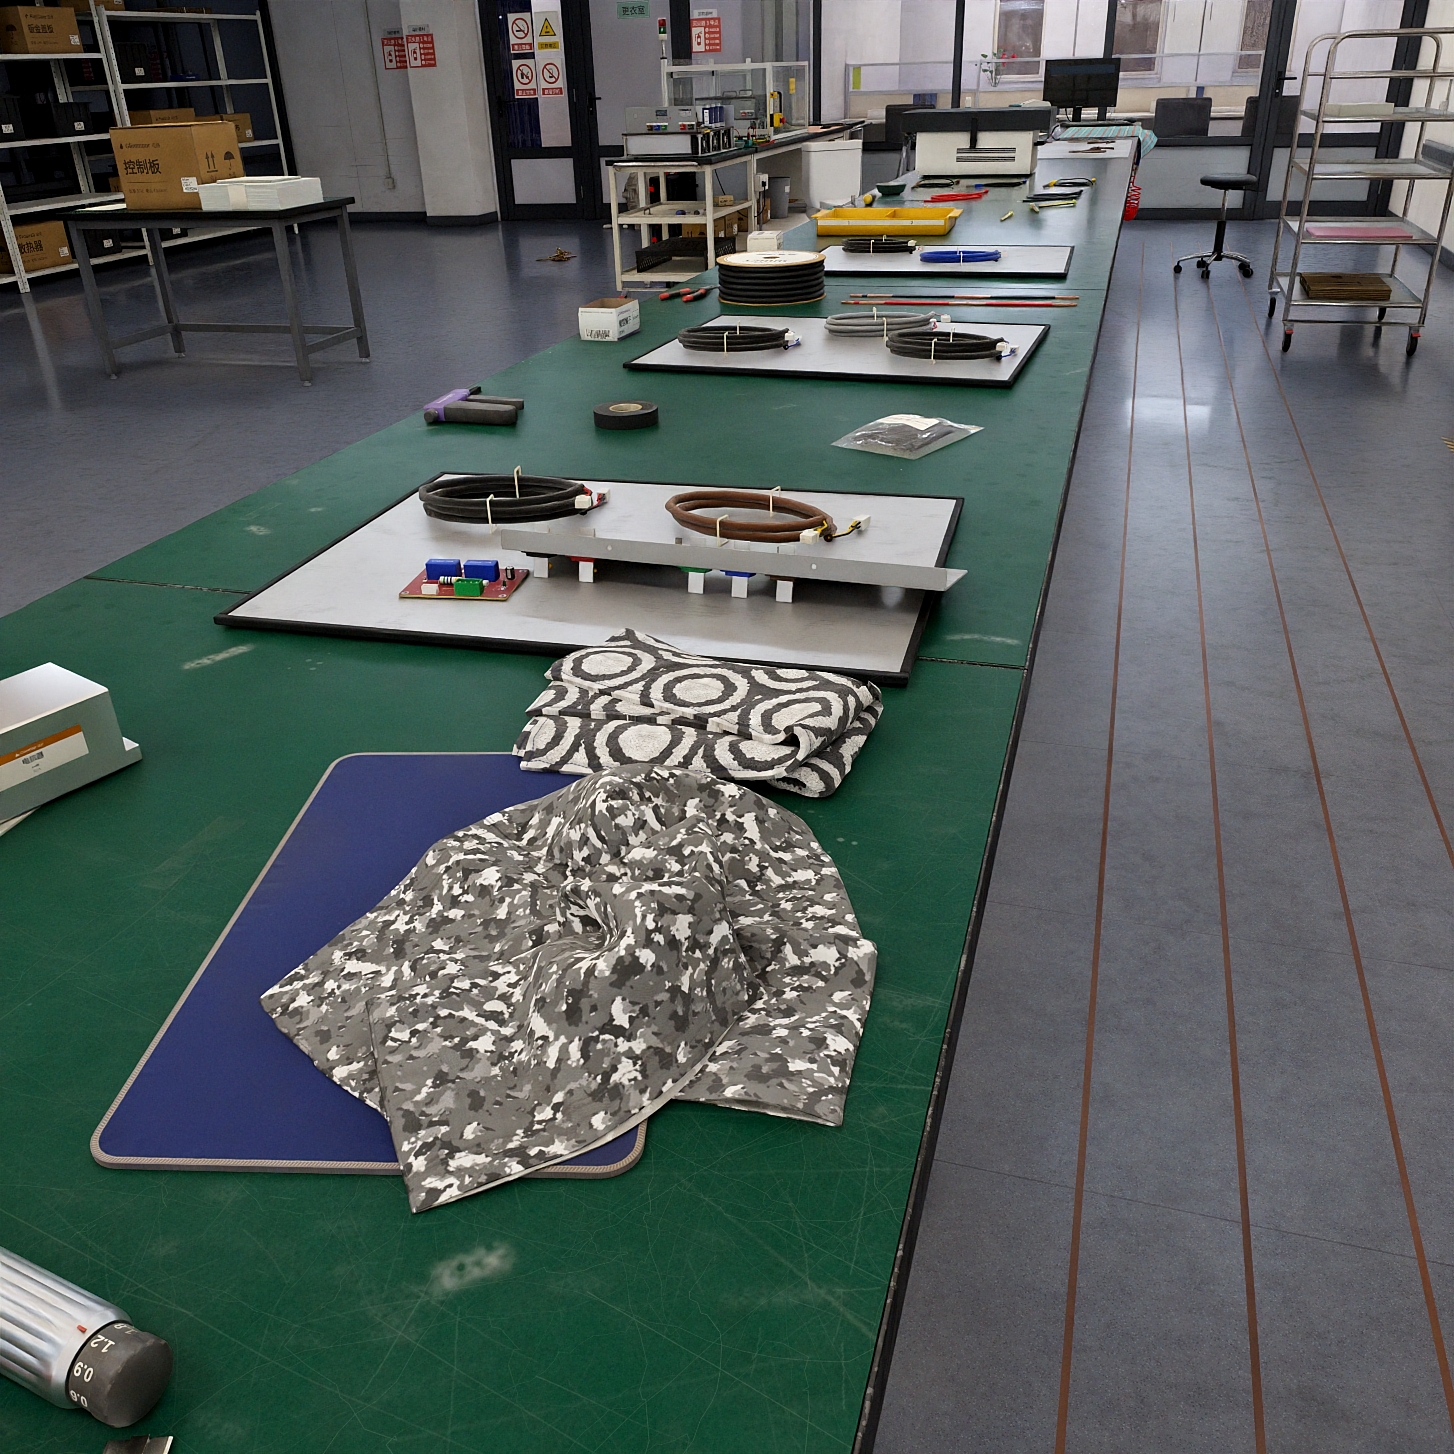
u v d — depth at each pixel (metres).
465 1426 0.428
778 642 0.978
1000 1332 1.330
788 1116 0.549
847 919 0.672
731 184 11.010
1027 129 4.732
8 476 4.473
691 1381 0.441
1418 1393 1.250
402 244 10.359
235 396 5.488
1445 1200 1.459
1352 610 2.993
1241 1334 1.316
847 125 9.346
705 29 10.478
